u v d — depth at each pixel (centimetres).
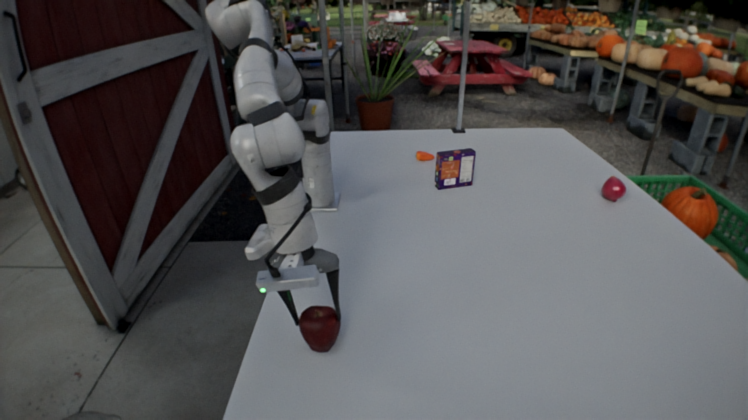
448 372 66.5
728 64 358.5
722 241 166.2
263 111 53.1
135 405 138.3
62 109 142.2
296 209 56.5
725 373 60.7
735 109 279.1
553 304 80.3
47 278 207.2
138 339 168.6
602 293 82.5
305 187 116.7
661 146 377.5
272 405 61.4
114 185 178.1
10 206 292.8
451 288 85.9
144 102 204.6
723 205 165.1
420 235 105.2
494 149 162.1
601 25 895.8
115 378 149.0
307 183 115.6
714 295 79.1
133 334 171.2
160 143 218.8
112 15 171.9
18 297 191.4
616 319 75.4
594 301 80.4
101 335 169.9
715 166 331.4
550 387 62.7
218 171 306.6
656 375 62.7
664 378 61.9
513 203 120.0
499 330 74.6
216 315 182.9
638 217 110.5
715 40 809.5
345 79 437.2
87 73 154.1
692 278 84.9
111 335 170.2
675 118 473.0
